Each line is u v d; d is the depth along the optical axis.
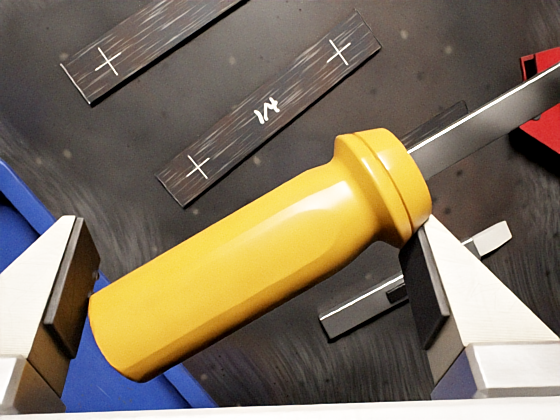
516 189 0.301
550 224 0.308
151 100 0.271
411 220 0.121
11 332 0.102
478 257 0.299
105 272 0.286
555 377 0.098
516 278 0.312
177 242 0.287
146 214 0.282
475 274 0.119
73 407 0.296
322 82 0.275
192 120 0.275
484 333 0.108
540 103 0.128
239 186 0.284
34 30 0.258
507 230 0.302
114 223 0.281
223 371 0.304
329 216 0.119
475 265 0.121
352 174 0.121
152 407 0.301
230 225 0.123
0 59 0.259
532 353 0.101
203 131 0.276
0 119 0.265
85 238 0.127
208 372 0.304
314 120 0.281
